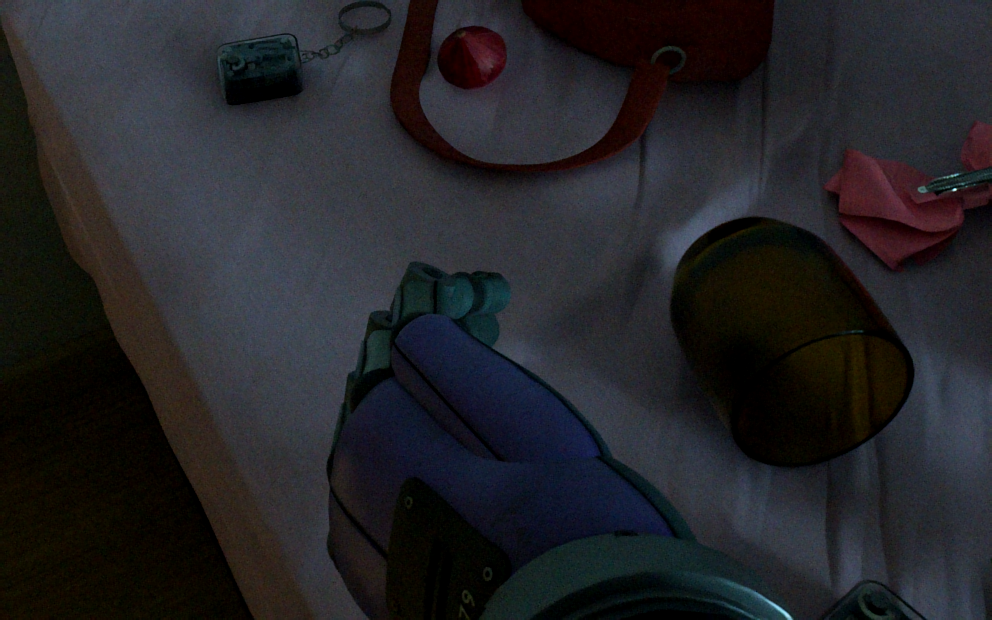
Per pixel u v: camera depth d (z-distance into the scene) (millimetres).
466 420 262
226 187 708
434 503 256
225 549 763
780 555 473
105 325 1283
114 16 866
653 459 516
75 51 842
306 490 540
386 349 328
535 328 579
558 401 256
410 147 707
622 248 611
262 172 712
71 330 1269
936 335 537
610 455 245
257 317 625
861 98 672
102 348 1281
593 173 662
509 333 580
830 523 479
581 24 720
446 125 716
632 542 205
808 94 674
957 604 443
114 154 754
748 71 676
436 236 647
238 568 723
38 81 846
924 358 529
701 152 661
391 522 269
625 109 679
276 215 682
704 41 666
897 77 679
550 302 591
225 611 1076
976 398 509
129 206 719
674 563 198
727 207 620
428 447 268
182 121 762
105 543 1153
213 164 726
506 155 686
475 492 248
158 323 658
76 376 1288
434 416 273
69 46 850
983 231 582
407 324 293
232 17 837
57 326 1259
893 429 506
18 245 1187
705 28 661
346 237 659
